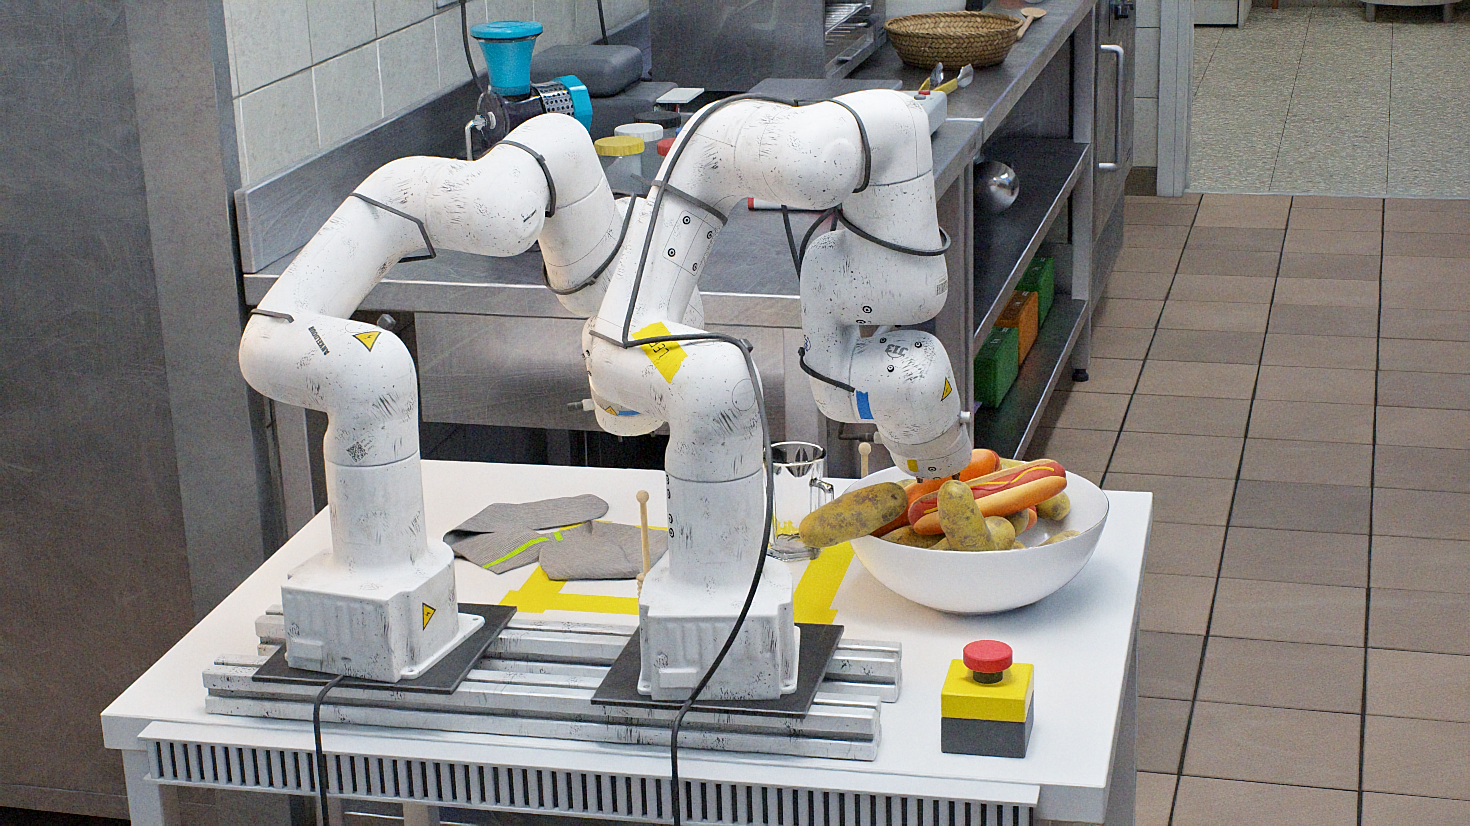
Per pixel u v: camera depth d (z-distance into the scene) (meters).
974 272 4.065
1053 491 2.139
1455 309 5.657
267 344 1.980
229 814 3.035
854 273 1.990
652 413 1.920
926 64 3.899
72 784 3.116
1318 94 8.246
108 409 2.917
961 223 3.511
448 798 1.944
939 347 2.033
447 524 2.439
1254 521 4.381
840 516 2.105
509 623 2.084
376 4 3.143
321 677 1.974
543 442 3.873
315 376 1.947
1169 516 4.420
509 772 1.926
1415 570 4.131
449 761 1.931
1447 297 5.758
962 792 1.845
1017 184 4.429
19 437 2.965
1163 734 3.558
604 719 1.944
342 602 1.953
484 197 2.026
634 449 4.359
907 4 4.164
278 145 2.885
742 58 3.657
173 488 2.928
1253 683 3.716
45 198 2.847
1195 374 5.243
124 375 2.896
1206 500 4.493
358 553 1.979
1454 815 3.287
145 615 3.000
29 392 2.940
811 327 2.025
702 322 2.260
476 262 2.797
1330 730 3.551
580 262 2.144
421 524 2.000
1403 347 5.382
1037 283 4.922
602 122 3.368
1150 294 5.879
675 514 1.912
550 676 1.974
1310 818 3.294
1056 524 2.256
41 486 2.980
